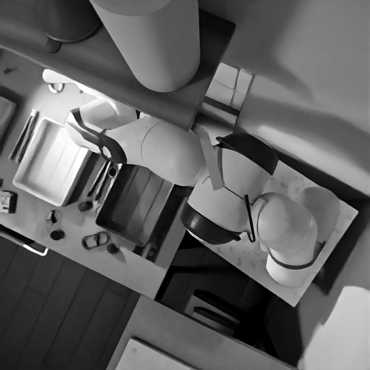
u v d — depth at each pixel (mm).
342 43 479
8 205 1178
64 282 2080
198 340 1230
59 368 2062
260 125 1058
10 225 1187
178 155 619
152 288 1148
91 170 1177
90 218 1170
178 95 559
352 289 1181
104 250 1163
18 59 1209
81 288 2073
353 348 1012
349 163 1023
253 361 1215
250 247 1234
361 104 629
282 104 808
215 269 2027
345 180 1251
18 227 1185
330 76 583
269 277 1226
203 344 1229
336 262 1402
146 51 410
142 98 563
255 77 728
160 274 1148
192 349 1230
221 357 1223
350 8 404
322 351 1183
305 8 443
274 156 636
